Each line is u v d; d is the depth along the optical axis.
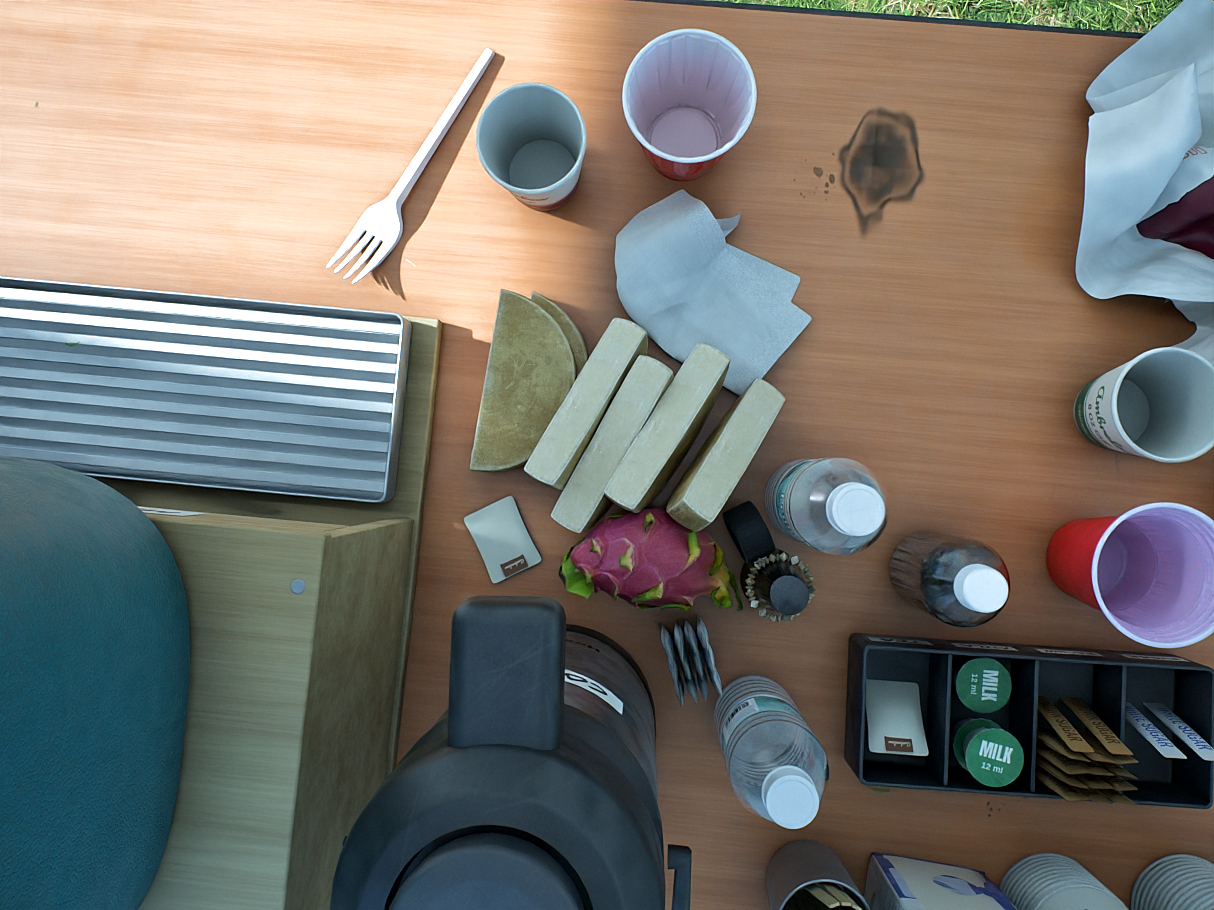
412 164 0.799
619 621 0.789
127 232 0.816
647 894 0.437
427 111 0.814
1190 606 0.687
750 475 0.792
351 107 0.816
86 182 0.819
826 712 0.781
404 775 0.448
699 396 0.733
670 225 0.761
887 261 0.797
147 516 0.547
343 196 0.812
